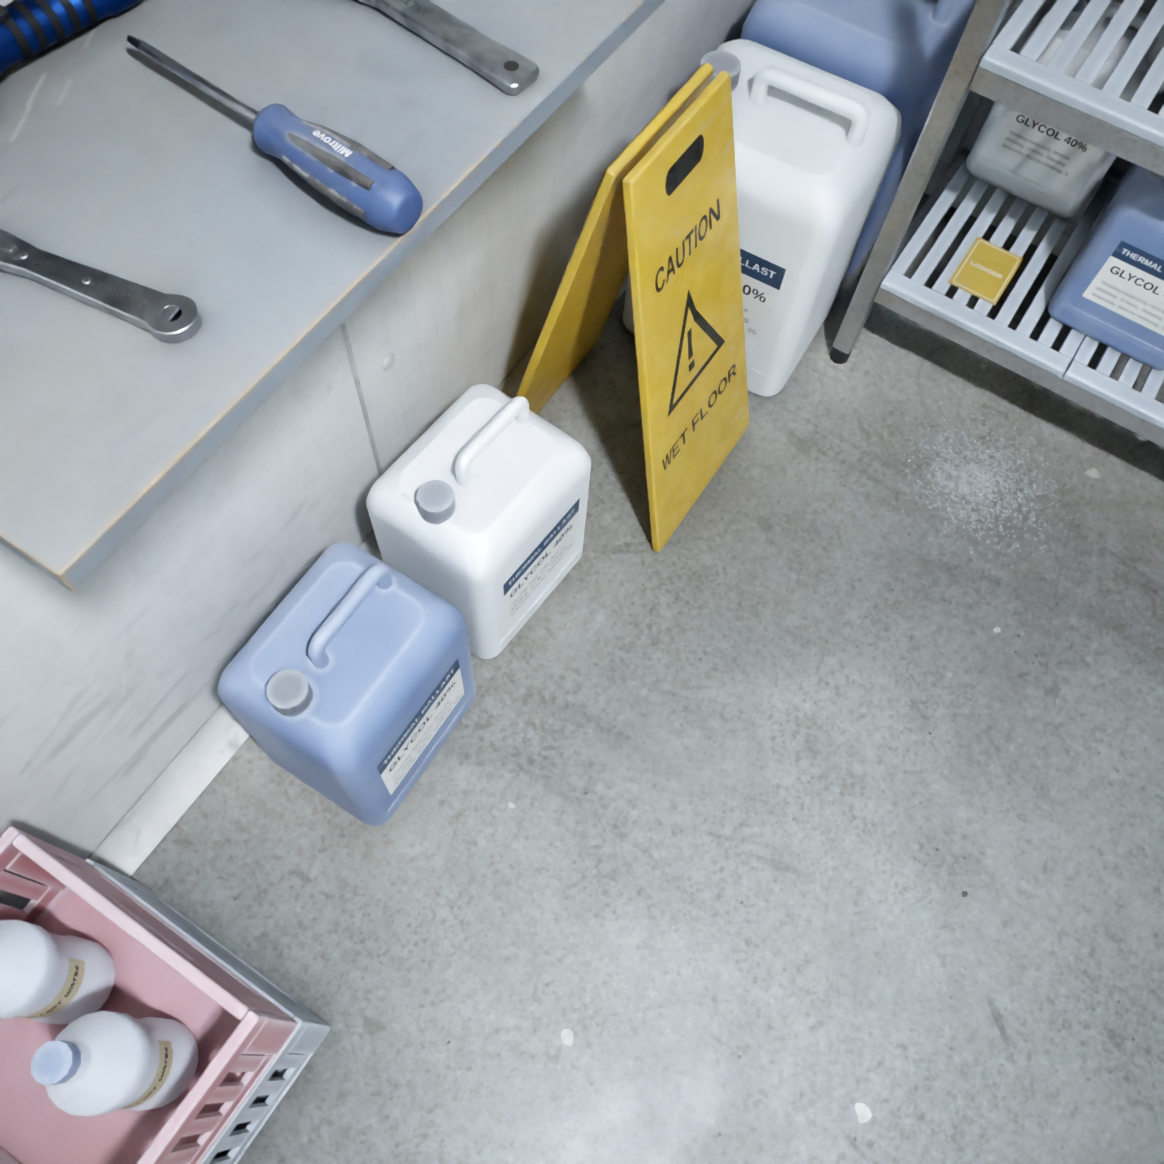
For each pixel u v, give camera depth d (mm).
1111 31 1159
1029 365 1421
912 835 1298
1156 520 1530
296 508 1191
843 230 1308
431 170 539
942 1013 1205
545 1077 1154
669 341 1196
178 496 977
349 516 1324
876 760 1340
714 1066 1168
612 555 1458
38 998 862
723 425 1467
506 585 1211
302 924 1214
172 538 1005
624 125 1428
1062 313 1411
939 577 1468
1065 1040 1198
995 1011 1209
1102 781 1343
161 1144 815
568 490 1206
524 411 1181
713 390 1378
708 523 1489
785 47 1427
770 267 1360
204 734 1282
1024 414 1606
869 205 1433
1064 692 1397
